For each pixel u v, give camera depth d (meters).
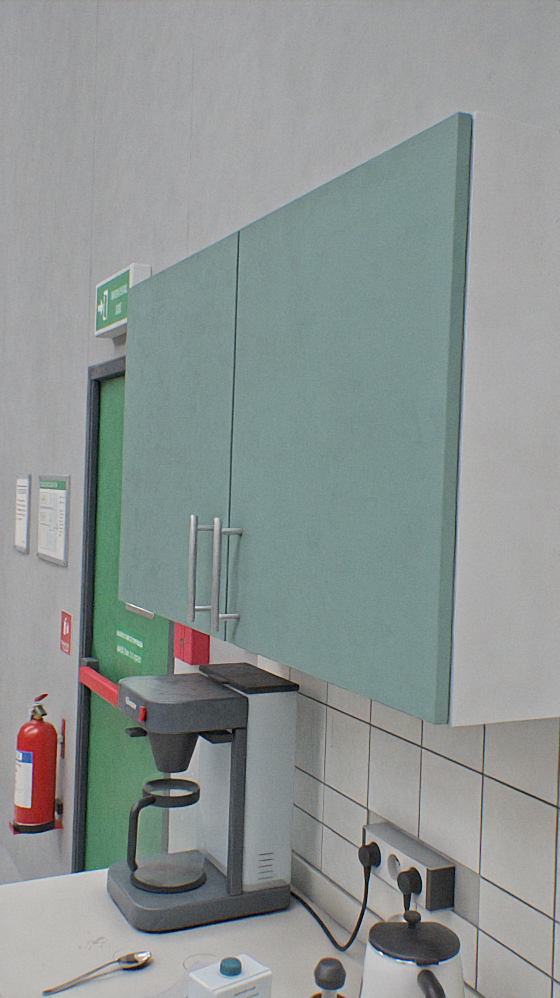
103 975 1.577
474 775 1.460
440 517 1.013
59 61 3.916
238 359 1.482
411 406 1.065
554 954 1.304
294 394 1.314
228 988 1.176
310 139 1.992
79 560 3.494
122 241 3.120
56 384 3.857
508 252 1.035
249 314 1.450
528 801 1.354
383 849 1.600
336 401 1.212
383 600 1.106
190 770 2.496
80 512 3.497
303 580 1.278
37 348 4.169
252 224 1.447
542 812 1.329
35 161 4.275
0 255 4.956
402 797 1.628
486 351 1.026
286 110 2.093
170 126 2.741
